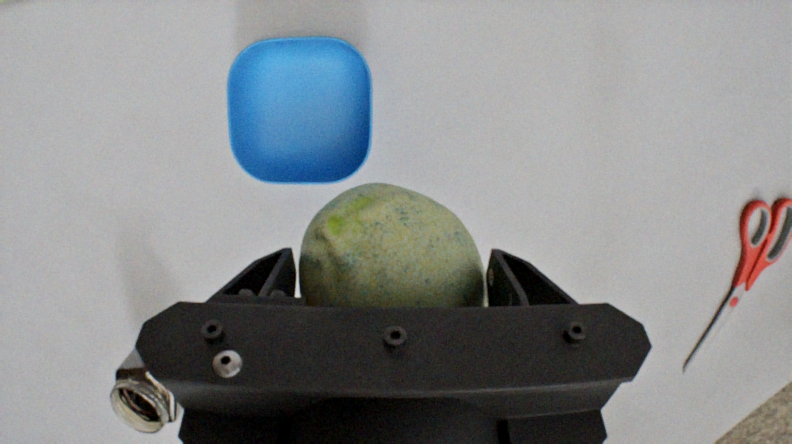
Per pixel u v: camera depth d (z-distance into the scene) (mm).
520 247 369
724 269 375
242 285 146
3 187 356
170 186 355
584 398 104
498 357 86
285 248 162
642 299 386
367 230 147
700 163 341
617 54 315
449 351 88
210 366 83
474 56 319
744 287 376
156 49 317
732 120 327
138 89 327
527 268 151
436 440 89
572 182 350
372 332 91
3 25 304
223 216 363
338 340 89
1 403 459
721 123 329
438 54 320
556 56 317
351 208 155
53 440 479
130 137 341
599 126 334
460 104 332
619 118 332
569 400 104
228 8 307
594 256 371
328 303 148
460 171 349
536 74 323
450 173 349
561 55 317
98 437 469
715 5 295
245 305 95
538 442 102
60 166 349
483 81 325
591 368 84
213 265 378
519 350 88
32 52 313
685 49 310
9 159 346
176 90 328
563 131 337
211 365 83
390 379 82
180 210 362
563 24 309
